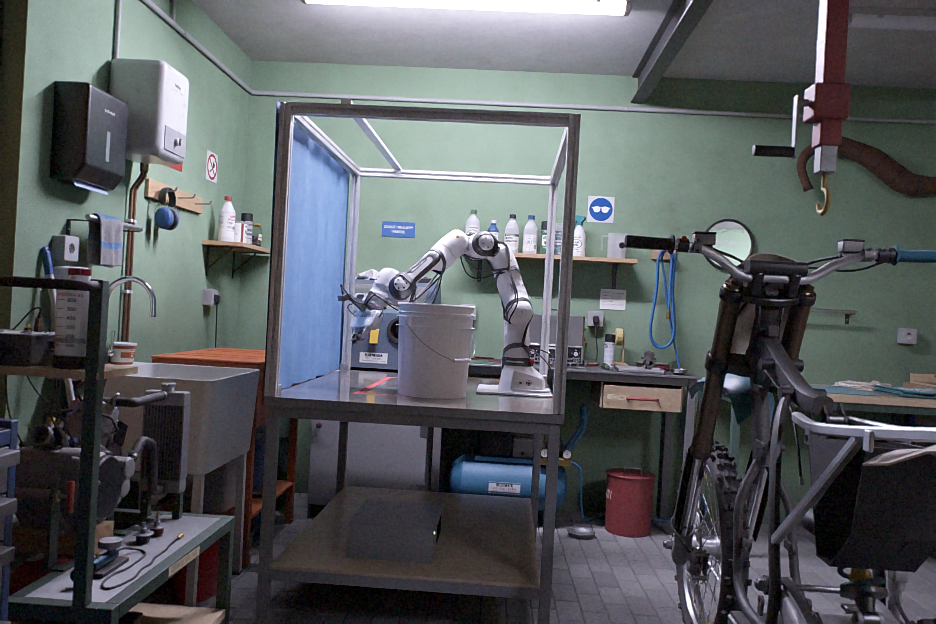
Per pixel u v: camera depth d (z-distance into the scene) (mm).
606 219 4666
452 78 4713
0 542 1417
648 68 4312
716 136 4641
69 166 2733
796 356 2204
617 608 3145
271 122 4763
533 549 3100
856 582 1529
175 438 2397
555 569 3587
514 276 3319
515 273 3324
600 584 3416
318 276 3465
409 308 2979
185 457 2423
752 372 2178
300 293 3231
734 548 2053
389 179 4729
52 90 2733
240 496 3268
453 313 2959
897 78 4439
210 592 3016
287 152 2734
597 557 3798
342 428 3972
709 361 2233
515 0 3507
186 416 2413
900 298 4590
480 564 2881
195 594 2804
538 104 4661
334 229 3725
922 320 4584
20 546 2035
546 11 3548
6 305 2573
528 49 4297
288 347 3029
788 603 1610
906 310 4589
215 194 4298
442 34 4137
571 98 4680
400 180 4726
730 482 2386
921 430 1197
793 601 1600
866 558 1445
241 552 3296
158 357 3368
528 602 3158
